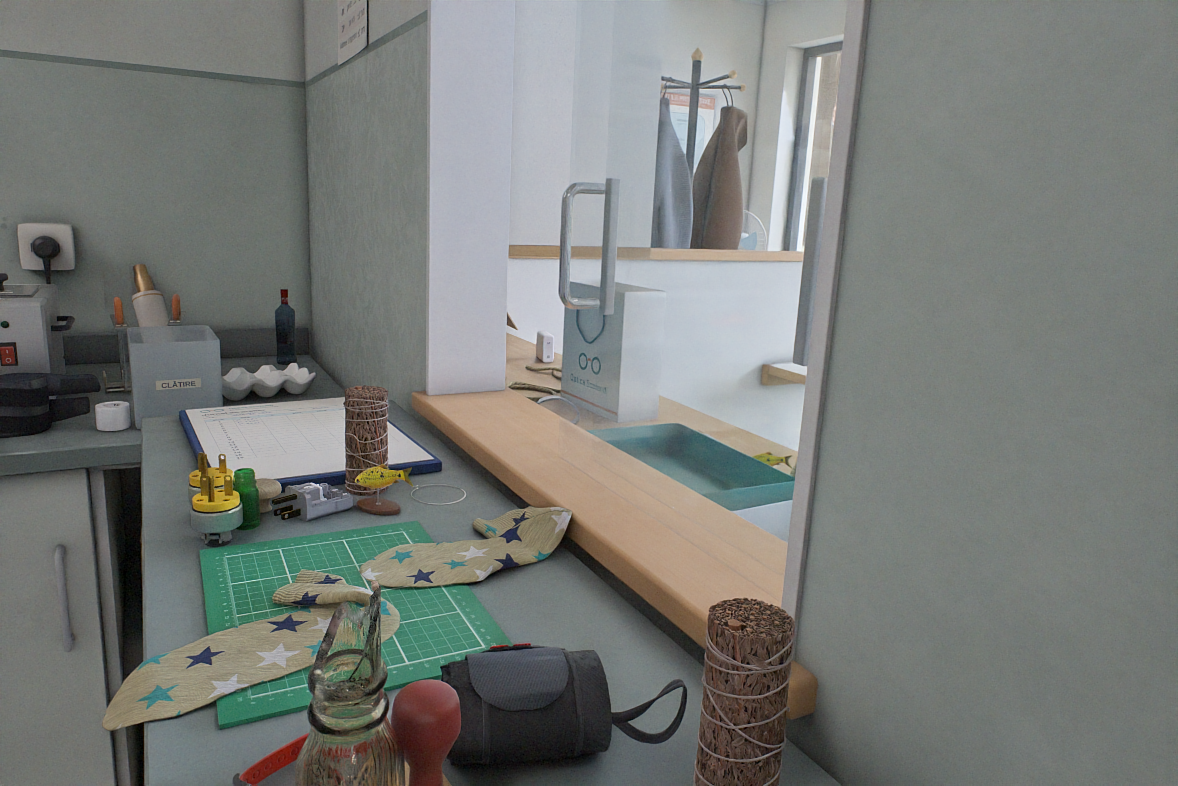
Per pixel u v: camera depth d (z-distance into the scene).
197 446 0.870
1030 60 0.328
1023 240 0.336
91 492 1.164
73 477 1.132
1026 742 0.349
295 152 1.719
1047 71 0.323
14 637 1.140
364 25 1.236
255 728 0.440
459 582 0.607
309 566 0.625
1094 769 0.324
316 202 1.674
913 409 0.390
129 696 0.465
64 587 1.124
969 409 0.363
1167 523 0.294
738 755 0.373
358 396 0.761
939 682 0.387
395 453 0.873
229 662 0.489
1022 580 0.346
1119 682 0.313
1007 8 0.335
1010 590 0.351
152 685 0.468
